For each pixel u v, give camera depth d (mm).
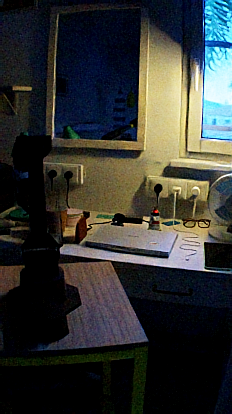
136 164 1747
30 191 945
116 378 1714
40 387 1603
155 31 1562
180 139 1723
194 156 1728
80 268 1210
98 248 1387
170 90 1621
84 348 801
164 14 1529
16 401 1183
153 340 1812
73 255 1319
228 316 1763
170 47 1568
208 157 1714
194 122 1666
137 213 1808
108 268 1219
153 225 1573
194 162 1636
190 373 1752
